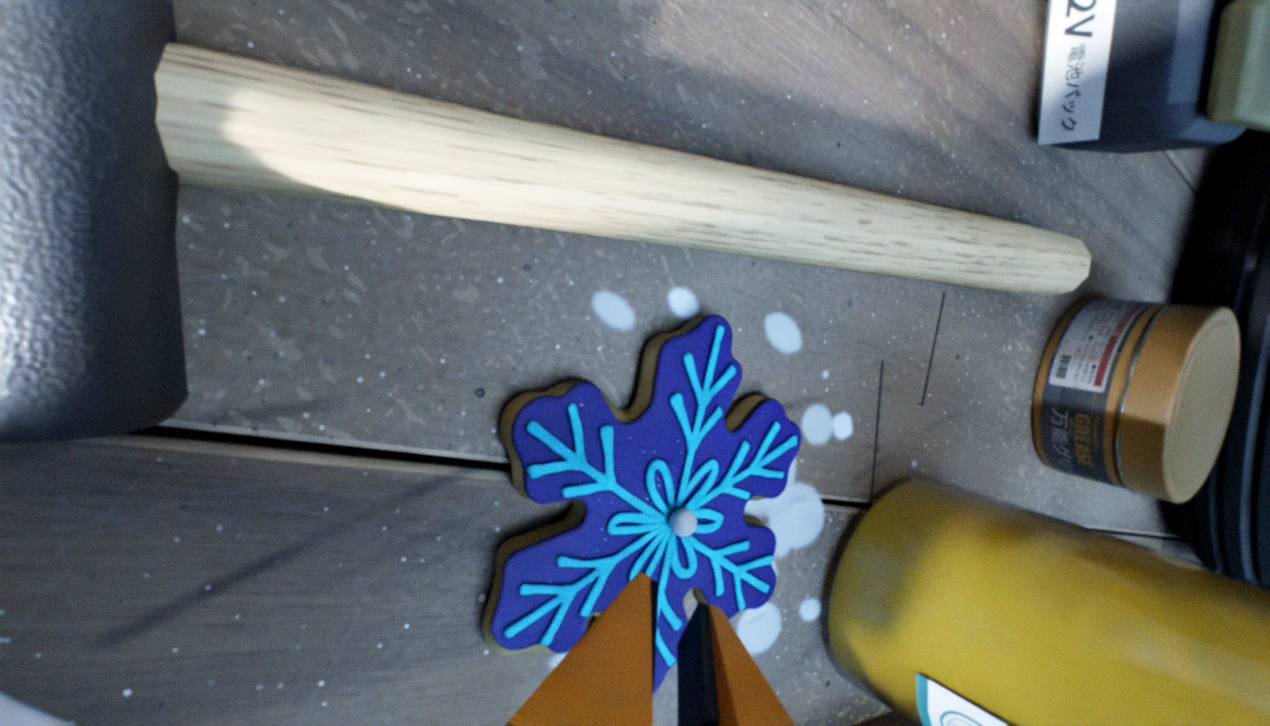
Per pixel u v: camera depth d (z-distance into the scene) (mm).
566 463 145
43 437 79
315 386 121
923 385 241
